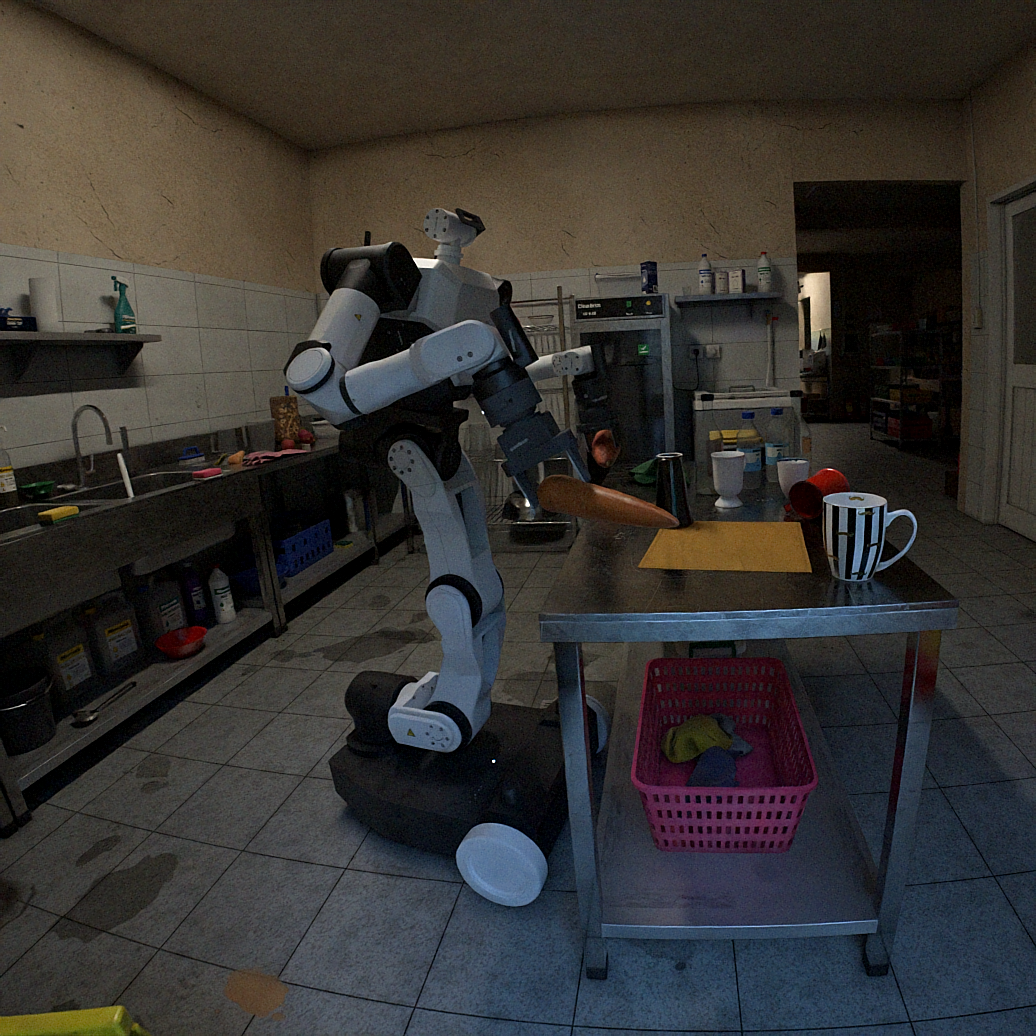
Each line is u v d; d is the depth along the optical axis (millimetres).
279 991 869
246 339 3175
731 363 3740
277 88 2826
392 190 3752
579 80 3130
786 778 1178
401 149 3702
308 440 3078
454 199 3728
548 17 2468
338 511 3518
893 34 2621
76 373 2070
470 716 1318
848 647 2136
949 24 2486
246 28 2233
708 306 3696
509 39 2636
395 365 811
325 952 965
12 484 1668
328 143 3677
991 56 2762
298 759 1585
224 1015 805
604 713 1583
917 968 879
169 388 2591
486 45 2673
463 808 1194
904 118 3394
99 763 1484
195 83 2611
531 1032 825
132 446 2360
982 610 2321
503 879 1097
